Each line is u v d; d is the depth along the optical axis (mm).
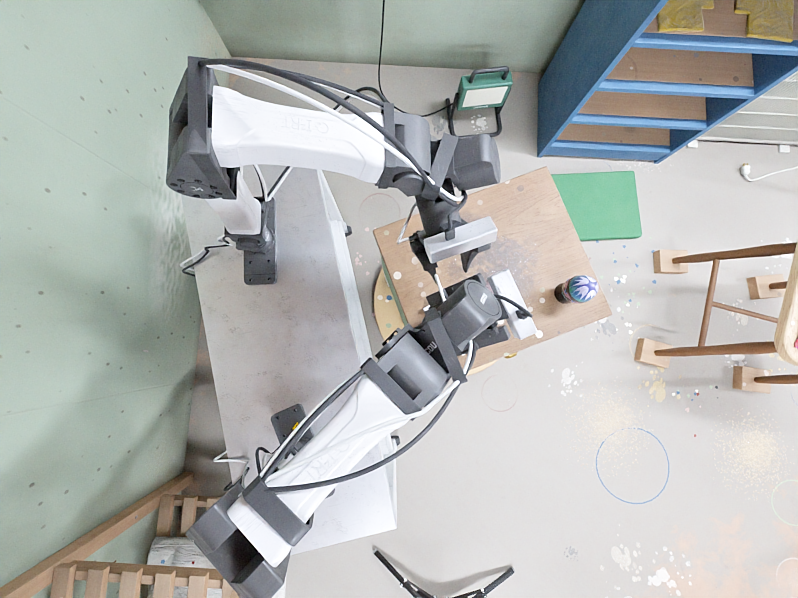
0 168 674
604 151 1405
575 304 761
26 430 750
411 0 1223
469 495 1331
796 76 1120
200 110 343
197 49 1276
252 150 374
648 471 1340
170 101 1146
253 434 752
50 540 818
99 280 912
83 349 877
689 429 1357
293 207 805
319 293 784
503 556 1308
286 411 748
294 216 803
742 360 1384
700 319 1401
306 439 733
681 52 1073
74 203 830
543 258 771
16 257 711
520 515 1323
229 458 747
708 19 907
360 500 738
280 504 311
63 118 792
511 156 1474
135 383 1061
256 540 305
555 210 783
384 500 738
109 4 895
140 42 1005
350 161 402
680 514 1324
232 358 769
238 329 776
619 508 1326
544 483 1336
